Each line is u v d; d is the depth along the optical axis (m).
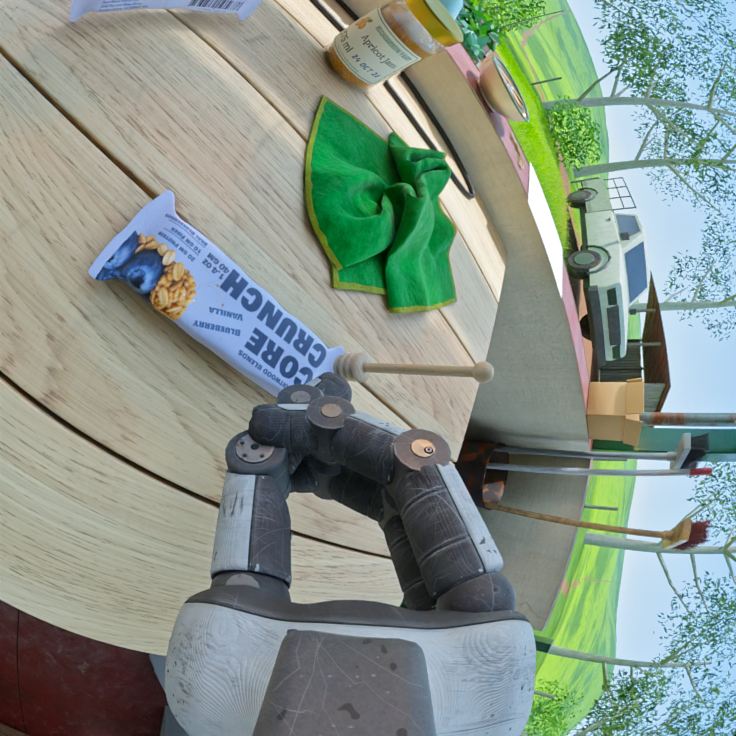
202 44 0.138
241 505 0.108
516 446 1.296
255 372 0.176
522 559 1.059
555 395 0.847
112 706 0.434
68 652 0.419
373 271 0.264
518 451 1.168
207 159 0.161
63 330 0.112
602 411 0.821
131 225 0.127
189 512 0.158
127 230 0.126
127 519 0.131
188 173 0.154
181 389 0.160
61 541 0.100
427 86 0.324
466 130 0.364
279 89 0.192
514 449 1.180
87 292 0.120
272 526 0.106
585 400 0.833
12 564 0.073
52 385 0.107
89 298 0.121
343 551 0.242
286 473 0.138
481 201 0.446
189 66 0.137
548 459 1.232
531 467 1.101
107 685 0.467
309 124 0.216
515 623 0.064
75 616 0.093
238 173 0.178
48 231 0.099
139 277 0.129
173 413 0.156
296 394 0.168
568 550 0.966
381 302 0.276
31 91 0.062
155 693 0.587
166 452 0.152
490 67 0.283
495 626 0.063
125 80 0.108
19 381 0.094
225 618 0.063
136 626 0.119
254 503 0.110
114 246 0.123
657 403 6.671
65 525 0.104
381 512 0.141
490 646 0.058
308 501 0.220
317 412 0.139
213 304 0.158
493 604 0.073
